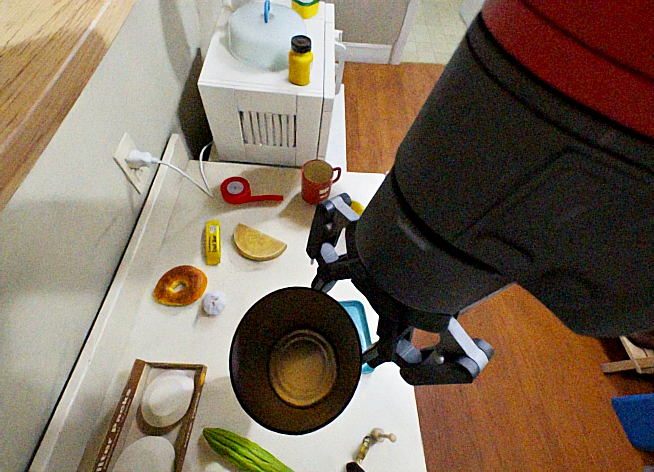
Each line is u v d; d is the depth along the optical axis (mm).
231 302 683
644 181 74
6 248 414
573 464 1353
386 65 2803
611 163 75
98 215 576
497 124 84
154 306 670
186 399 571
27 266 444
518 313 1669
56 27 230
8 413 439
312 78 796
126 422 545
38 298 465
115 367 603
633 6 61
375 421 586
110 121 599
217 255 723
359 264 188
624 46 64
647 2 60
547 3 71
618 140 71
